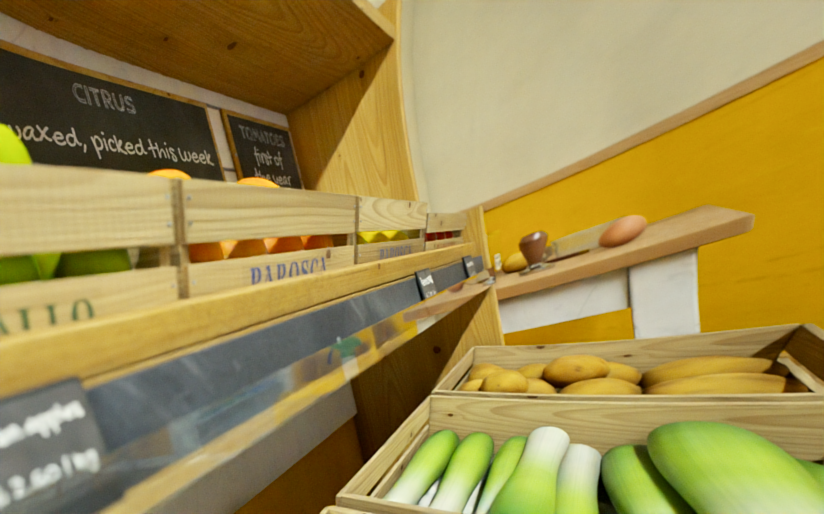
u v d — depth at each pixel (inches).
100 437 8.69
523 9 78.40
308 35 34.66
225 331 13.19
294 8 31.46
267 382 13.47
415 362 46.02
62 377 9.12
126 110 29.75
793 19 71.24
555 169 78.57
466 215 40.09
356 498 19.05
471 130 82.53
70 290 10.02
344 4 33.33
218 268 13.94
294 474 41.95
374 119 42.26
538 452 22.73
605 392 30.87
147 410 9.96
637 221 44.83
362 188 44.45
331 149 45.14
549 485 19.77
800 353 32.44
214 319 12.70
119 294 11.10
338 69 40.93
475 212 39.68
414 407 47.30
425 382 45.97
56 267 10.81
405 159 41.63
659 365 34.72
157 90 32.22
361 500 18.92
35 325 9.49
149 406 10.01
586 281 40.52
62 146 25.78
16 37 24.82
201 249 14.05
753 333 34.65
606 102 75.80
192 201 12.61
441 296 28.88
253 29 31.73
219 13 29.21
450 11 82.04
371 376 49.13
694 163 73.92
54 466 7.92
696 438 21.69
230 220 14.05
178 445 10.53
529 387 33.02
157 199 11.60
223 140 38.05
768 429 23.72
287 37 33.91
